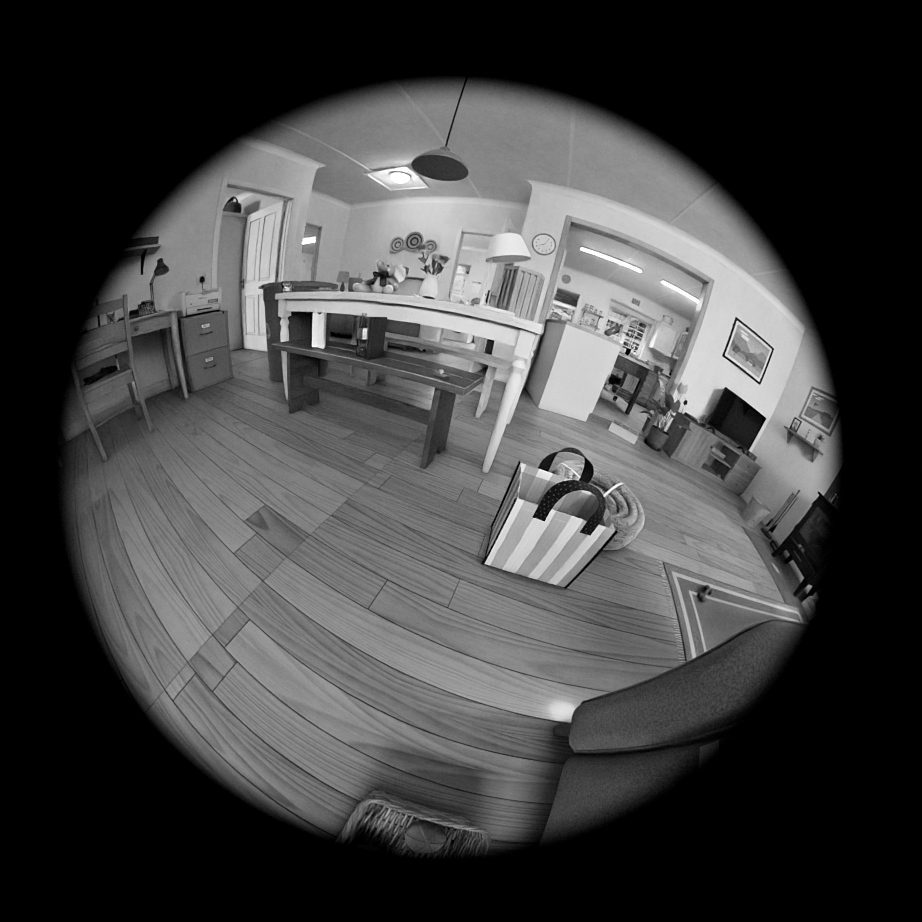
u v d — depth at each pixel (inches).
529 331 34.49
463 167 30.95
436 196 95.71
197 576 20.02
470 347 212.08
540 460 60.25
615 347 78.54
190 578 19.38
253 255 78.03
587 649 23.49
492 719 16.65
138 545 18.31
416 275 123.26
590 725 10.42
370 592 26.24
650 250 63.00
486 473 50.90
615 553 37.96
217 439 41.63
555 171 51.07
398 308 40.17
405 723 15.43
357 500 37.82
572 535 25.92
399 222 112.52
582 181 51.46
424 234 113.65
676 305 136.10
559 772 11.60
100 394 20.62
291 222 67.98
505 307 50.18
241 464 37.74
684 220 42.33
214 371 62.55
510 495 31.20
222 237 62.80
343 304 42.90
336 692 16.38
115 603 11.08
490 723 16.29
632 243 65.16
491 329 37.11
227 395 59.07
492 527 38.81
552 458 30.47
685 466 88.91
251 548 26.02
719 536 47.67
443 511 39.75
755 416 65.76
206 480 32.22
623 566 35.60
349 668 18.69
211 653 14.39
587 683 19.82
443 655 21.84
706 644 21.87
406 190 89.96
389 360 43.46
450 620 25.35
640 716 7.51
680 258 58.31
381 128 36.39
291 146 36.70
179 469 31.85
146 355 43.13
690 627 24.95
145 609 13.38
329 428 53.67
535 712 17.30
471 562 32.65
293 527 30.70
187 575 19.45
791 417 51.02
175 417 44.29
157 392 52.20
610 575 33.74
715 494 72.30
